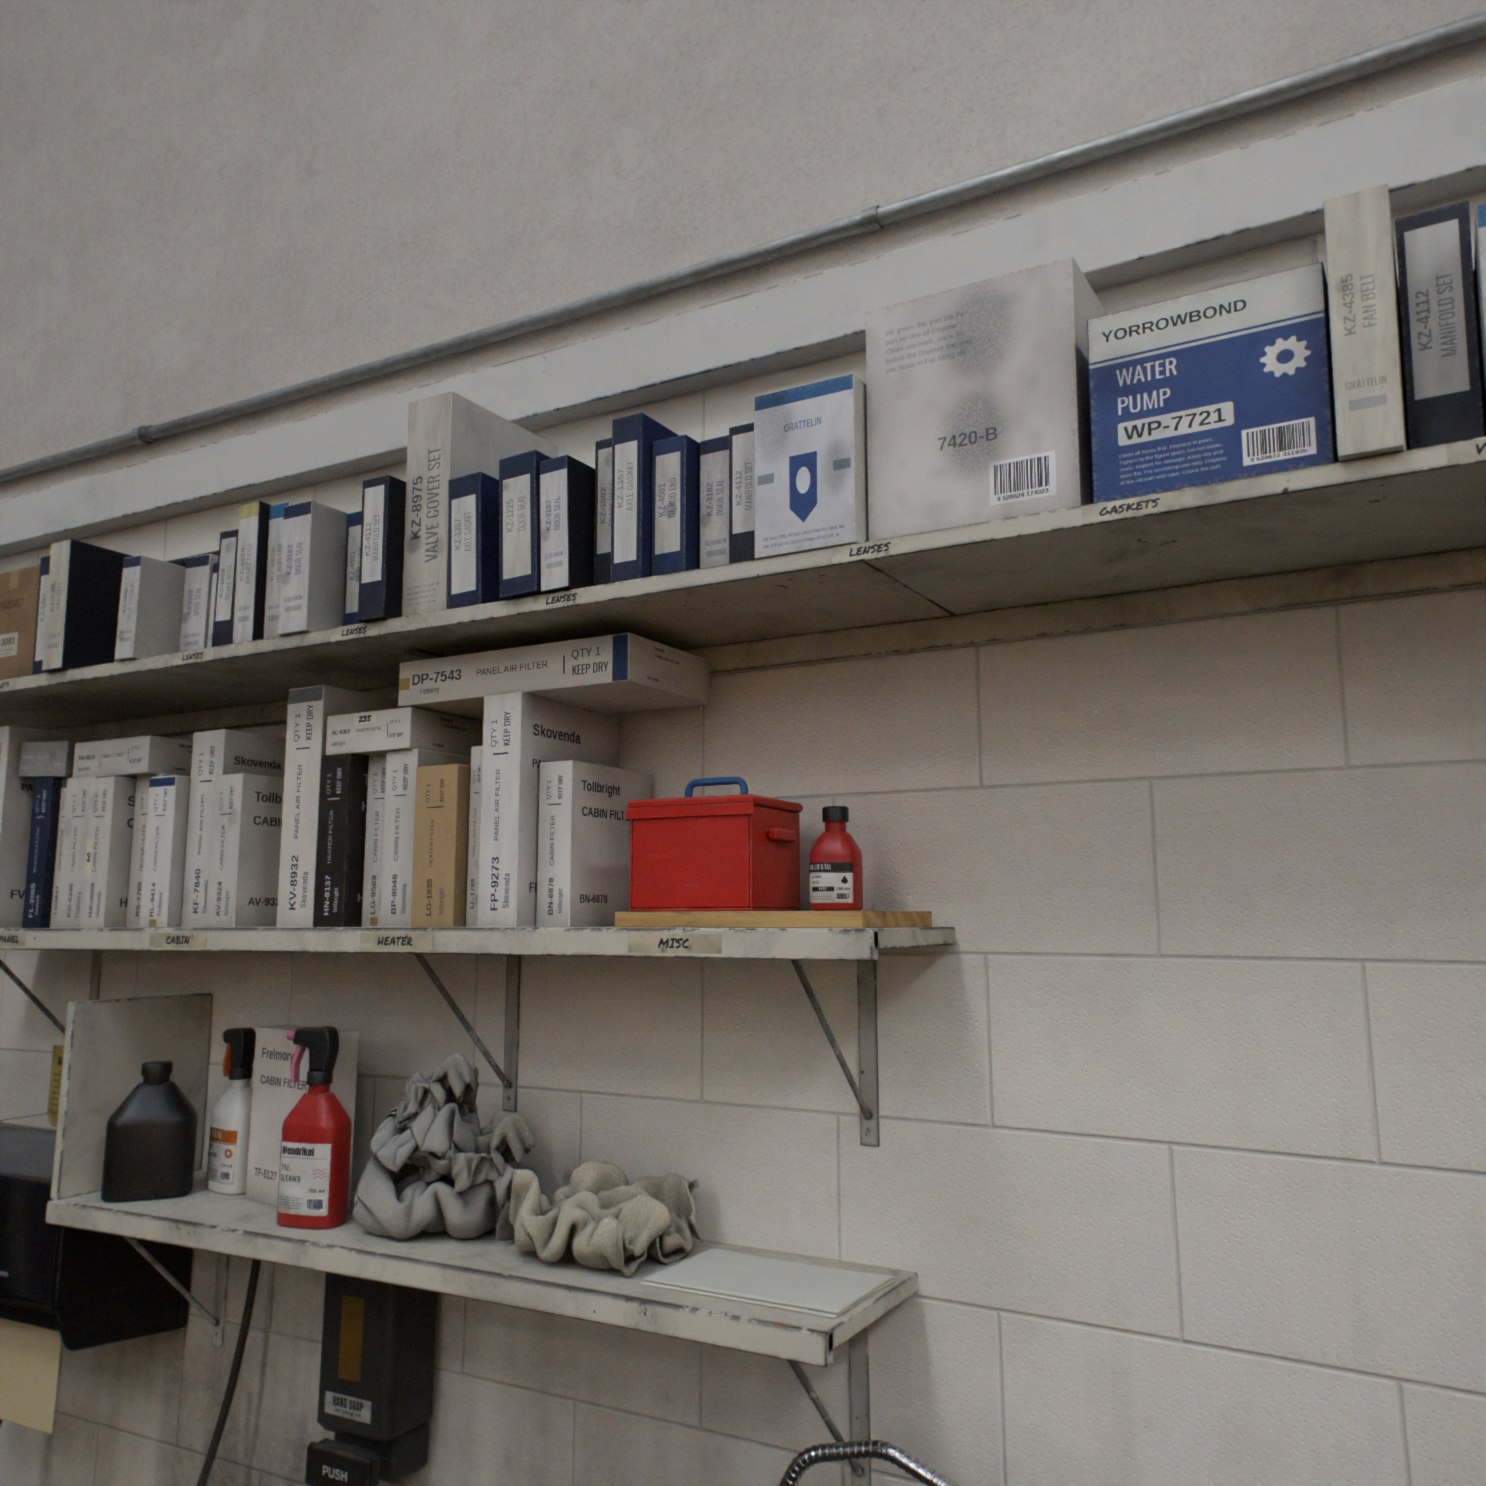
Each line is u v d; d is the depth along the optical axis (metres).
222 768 1.940
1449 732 1.304
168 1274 2.010
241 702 2.202
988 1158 1.486
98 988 2.351
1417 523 1.216
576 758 1.723
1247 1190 1.345
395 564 1.691
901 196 1.682
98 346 2.574
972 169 1.634
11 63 2.861
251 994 2.151
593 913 1.636
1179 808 1.426
